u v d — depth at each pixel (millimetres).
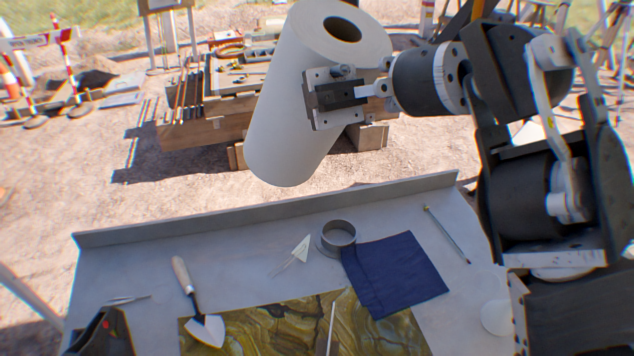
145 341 551
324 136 405
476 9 189
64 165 2175
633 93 3595
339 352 564
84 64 3244
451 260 722
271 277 687
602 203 141
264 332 590
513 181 198
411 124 2631
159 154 2289
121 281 648
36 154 2278
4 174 2073
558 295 162
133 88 3038
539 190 179
